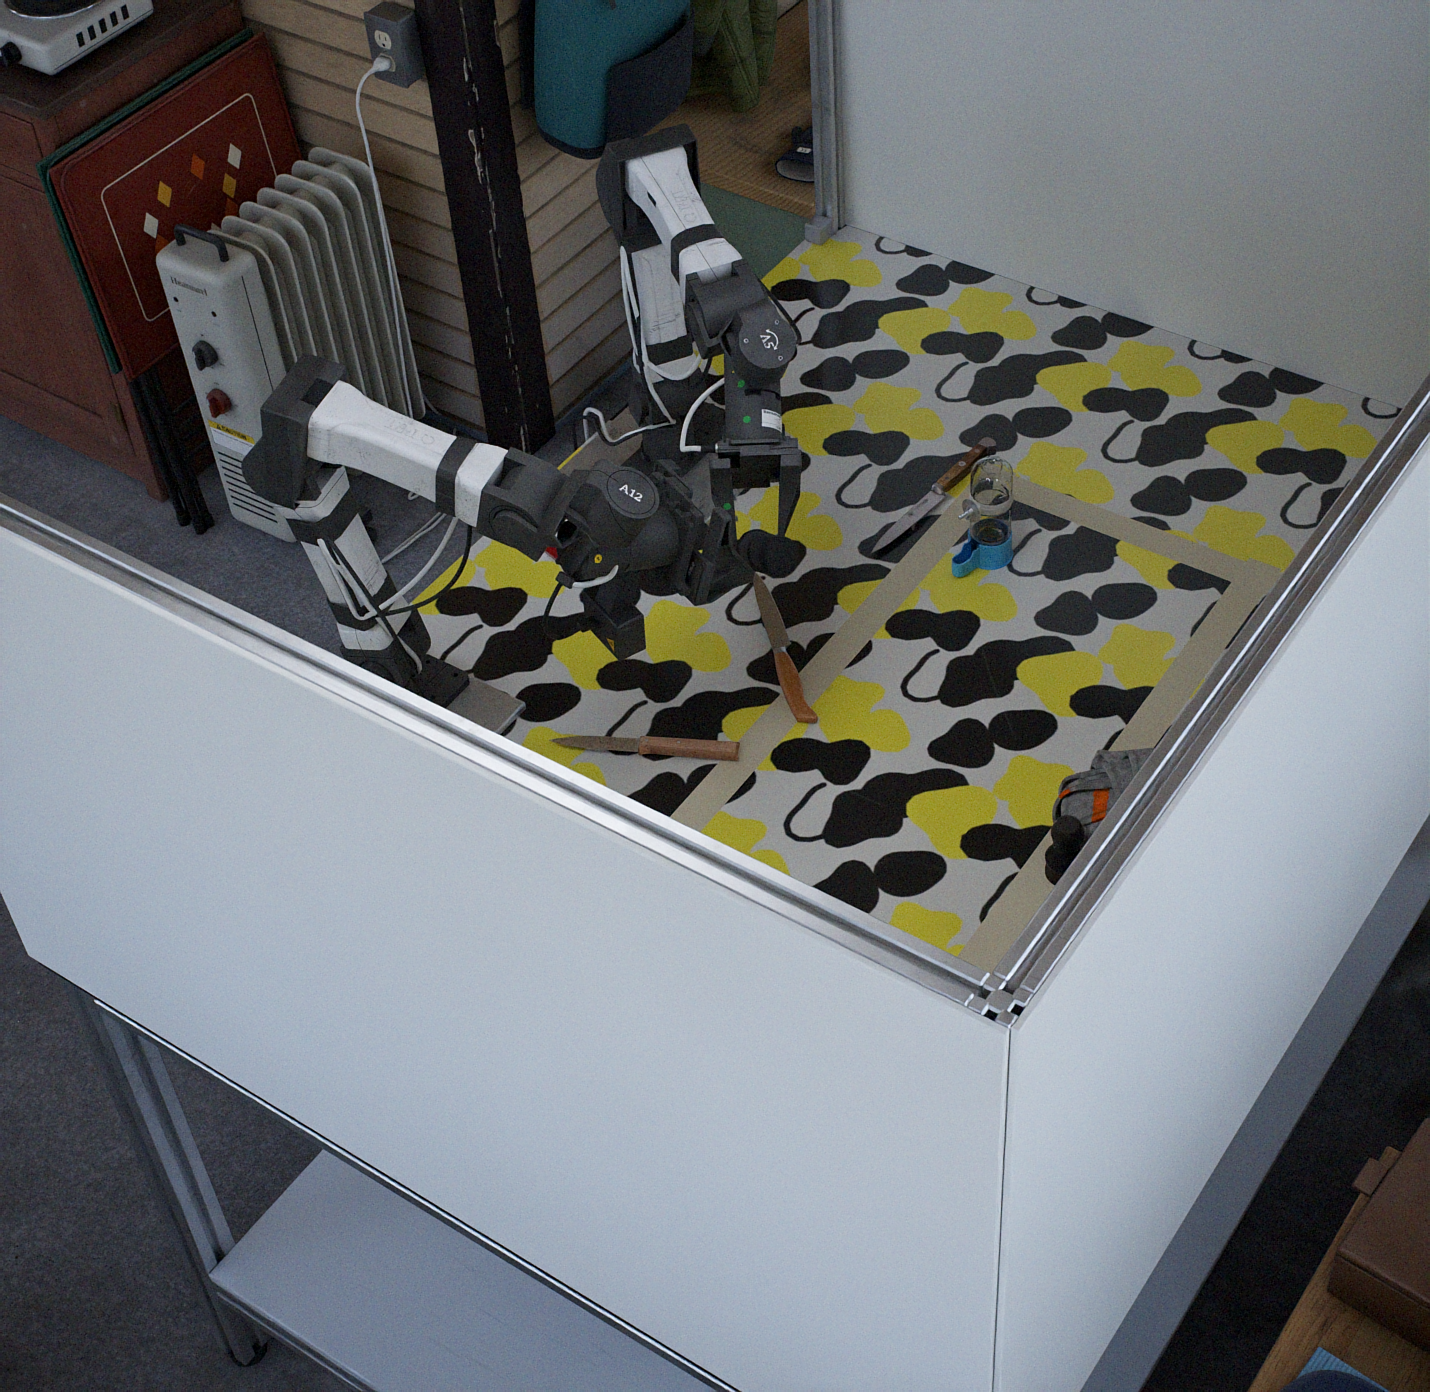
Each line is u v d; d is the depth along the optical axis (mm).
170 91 3613
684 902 1446
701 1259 1774
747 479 2298
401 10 3500
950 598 2557
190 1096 3130
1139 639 2493
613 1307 1942
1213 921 1647
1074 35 2687
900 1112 1451
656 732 2437
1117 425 2755
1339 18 2473
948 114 2871
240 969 1961
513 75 3630
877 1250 1589
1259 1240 2874
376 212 3701
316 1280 2647
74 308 3798
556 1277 1976
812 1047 1466
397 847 1637
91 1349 2865
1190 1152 1895
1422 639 1920
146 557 3940
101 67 3544
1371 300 2674
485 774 1498
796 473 2237
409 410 3945
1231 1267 2850
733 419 2268
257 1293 2640
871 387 2837
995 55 2772
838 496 2693
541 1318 2595
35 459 4152
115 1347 2865
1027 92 2778
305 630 3784
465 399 4070
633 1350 2559
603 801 1477
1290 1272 2840
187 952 2010
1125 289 2879
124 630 1678
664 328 2567
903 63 2862
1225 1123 1979
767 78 3982
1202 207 2732
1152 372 2824
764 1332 1790
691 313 2298
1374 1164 2011
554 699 2482
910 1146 1471
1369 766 1930
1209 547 2591
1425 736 2106
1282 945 1899
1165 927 1531
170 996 2105
